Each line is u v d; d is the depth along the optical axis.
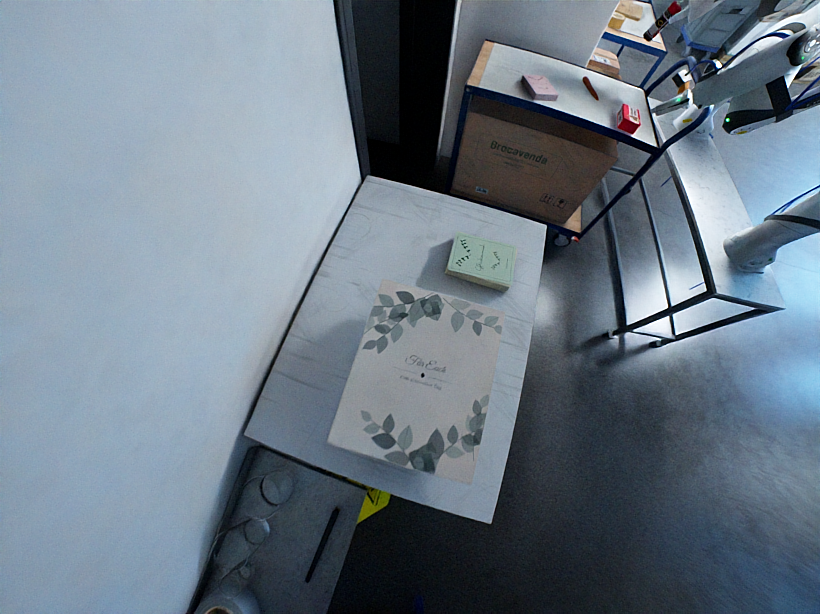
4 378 0.154
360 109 0.566
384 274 0.624
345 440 0.413
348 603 1.049
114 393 0.236
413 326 0.480
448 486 0.479
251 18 0.246
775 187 2.124
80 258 0.180
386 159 1.958
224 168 0.300
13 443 0.167
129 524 0.276
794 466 1.265
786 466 1.264
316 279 0.616
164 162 0.226
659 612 1.031
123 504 0.264
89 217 0.178
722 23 2.667
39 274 0.157
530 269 0.640
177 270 0.282
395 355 0.462
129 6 0.159
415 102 1.482
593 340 1.519
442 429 0.423
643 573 1.088
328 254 0.639
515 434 1.337
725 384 1.433
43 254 0.157
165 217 0.248
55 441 0.189
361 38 1.364
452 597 1.069
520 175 1.337
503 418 0.523
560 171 1.232
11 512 0.177
